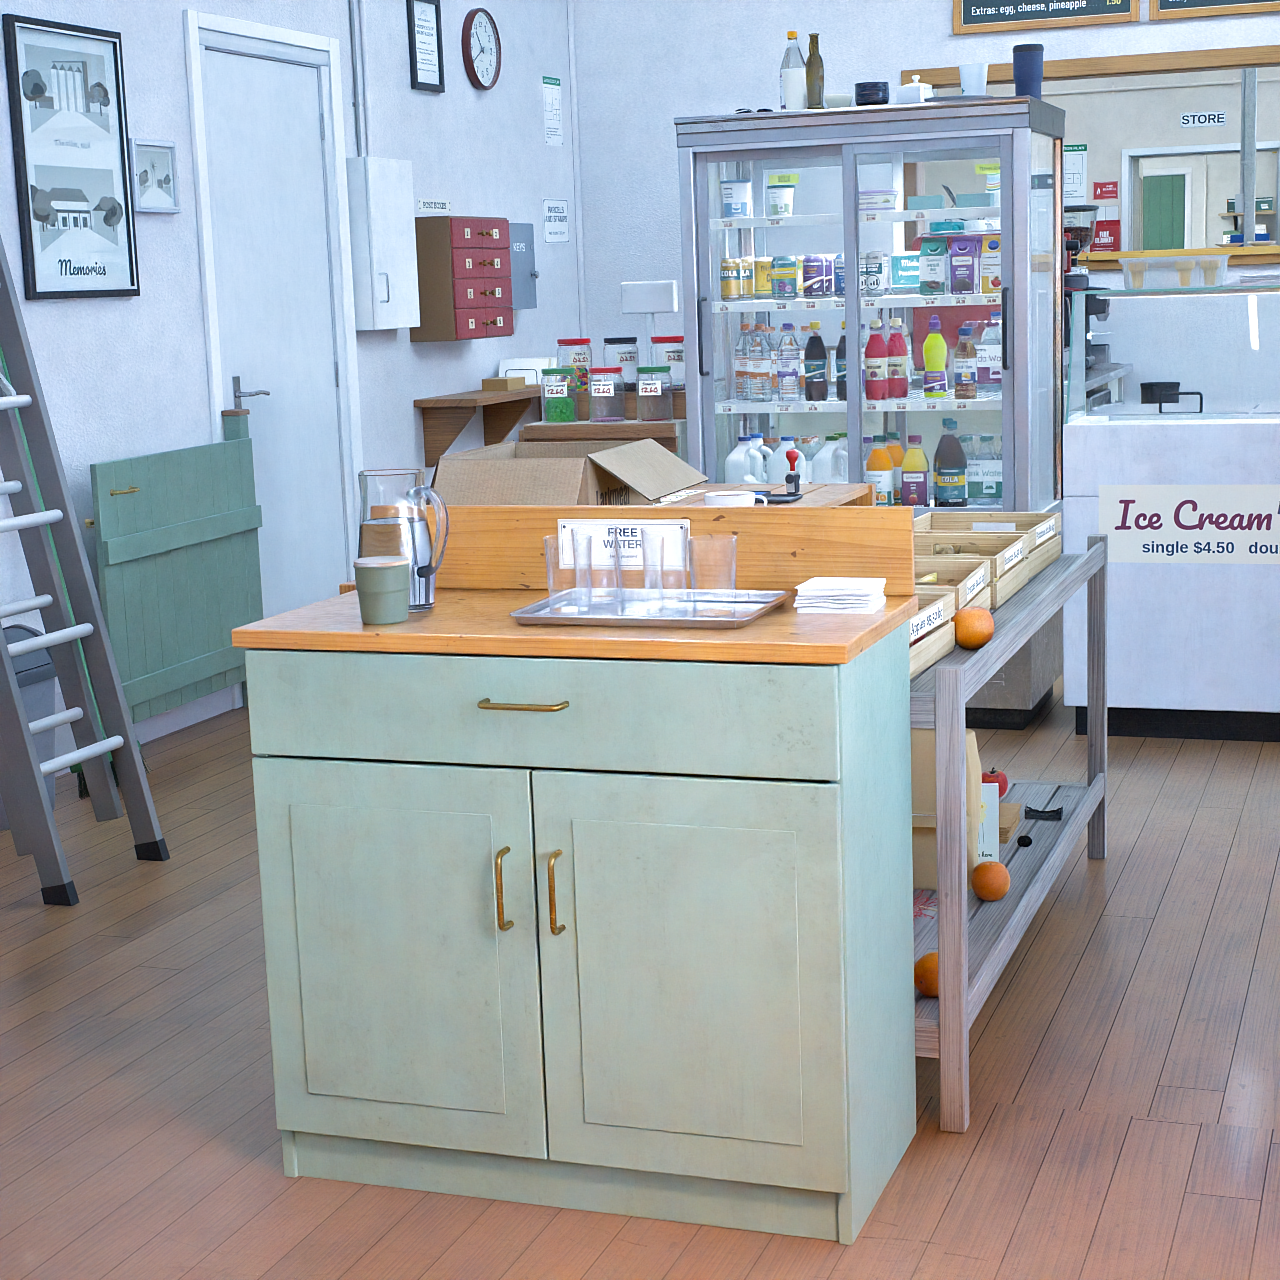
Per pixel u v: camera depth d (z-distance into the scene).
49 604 5.088
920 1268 2.911
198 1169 3.327
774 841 2.898
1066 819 4.578
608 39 9.644
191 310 6.744
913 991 3.323
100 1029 3.982
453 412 8.288
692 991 2.978
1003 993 4.001
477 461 3.613
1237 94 14.271
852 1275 2.897
